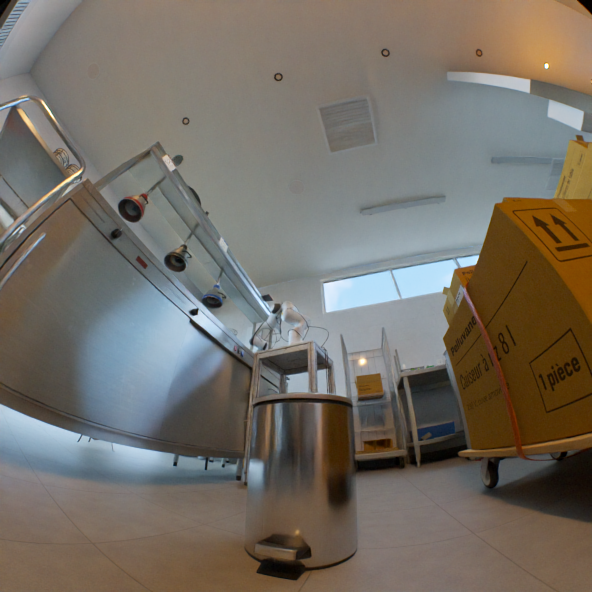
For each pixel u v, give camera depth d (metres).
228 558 0.231
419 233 2.998
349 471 0.340
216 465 1.877
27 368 0.319
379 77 1.415
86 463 0.572
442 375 1.925
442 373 1.871
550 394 0.214
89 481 0.399
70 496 0.253
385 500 0.607
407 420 2.097
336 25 1.022
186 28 0.962
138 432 0.609
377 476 1.242
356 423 2.283
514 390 0.324
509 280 0.323
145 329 0.755
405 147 2.009
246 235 3.193
